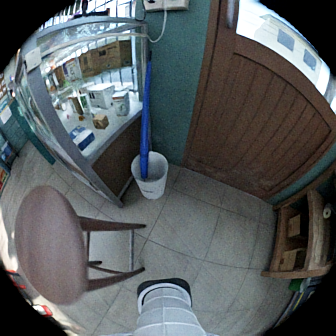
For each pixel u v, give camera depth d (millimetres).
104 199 797
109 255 585
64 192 786
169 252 633
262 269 493
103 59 323
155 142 869
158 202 815
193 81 422
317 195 342
